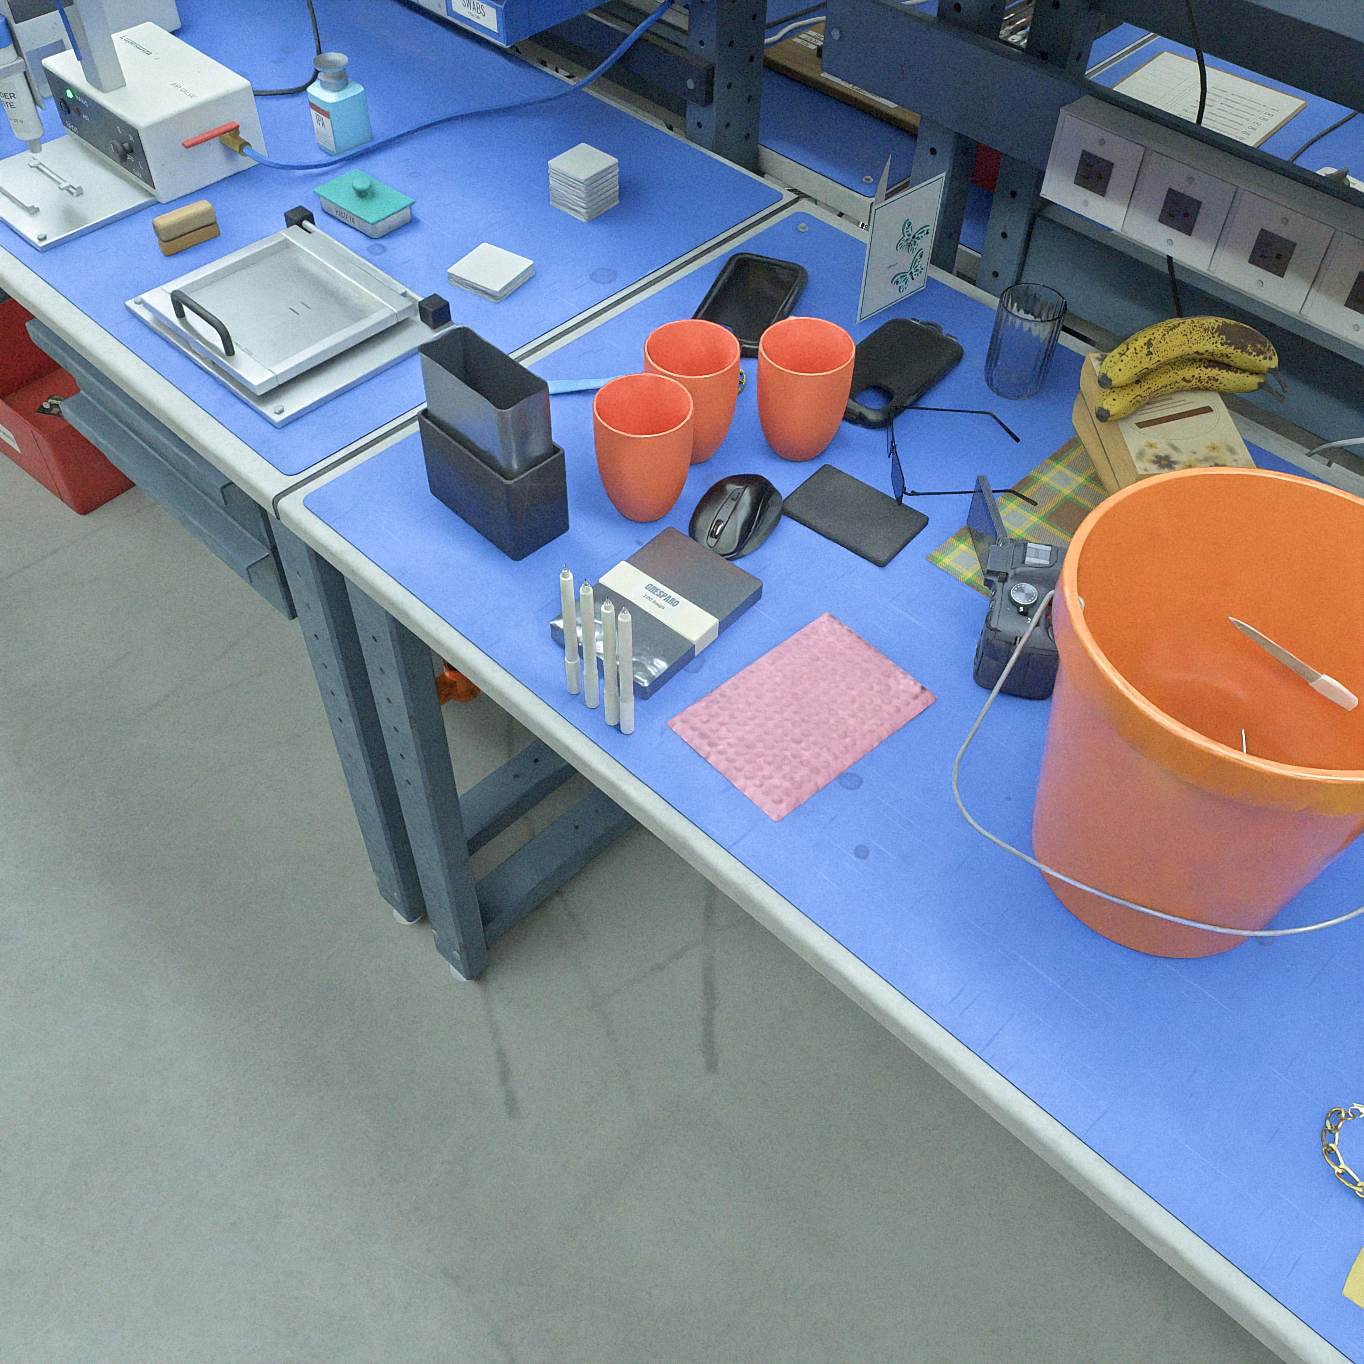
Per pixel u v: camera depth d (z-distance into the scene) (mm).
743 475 1247
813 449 1297
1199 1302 1696
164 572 2477
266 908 2032
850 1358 1647
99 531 2542
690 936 2015
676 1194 1770
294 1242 1723
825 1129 1830
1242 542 943
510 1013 1930
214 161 1610
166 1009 1925
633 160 1680
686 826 1049
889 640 1174
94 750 2215
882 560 1226
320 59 1611
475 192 1626
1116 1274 1716
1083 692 818
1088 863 935
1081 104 1262
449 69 1822
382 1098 1847
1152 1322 1680
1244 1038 942
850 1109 1848
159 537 2535
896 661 1159
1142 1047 936
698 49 1624
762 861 1028
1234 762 753
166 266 1516
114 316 1455
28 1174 1772
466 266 1498
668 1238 1734
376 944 1997
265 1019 1918
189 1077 1861
